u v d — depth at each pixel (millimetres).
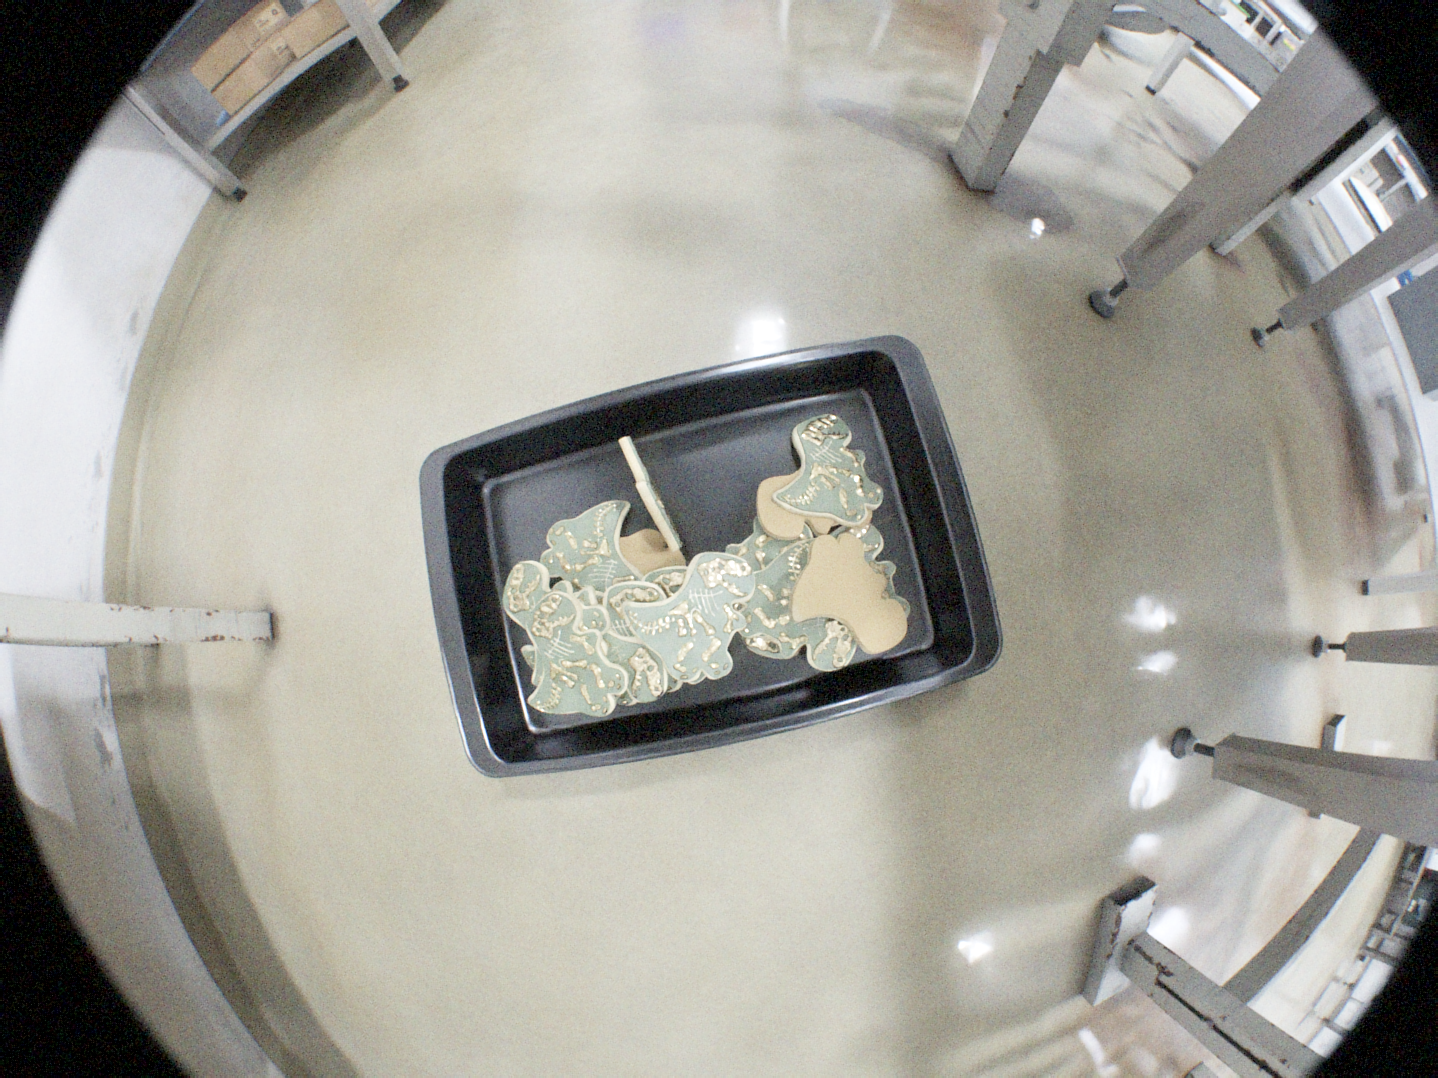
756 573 371
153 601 392
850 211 443
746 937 360
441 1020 330
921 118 470
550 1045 333
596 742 346
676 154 456
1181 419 419
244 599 395
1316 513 407
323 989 319
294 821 362
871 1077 327
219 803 356
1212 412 421
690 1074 330
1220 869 347
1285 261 478
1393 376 471
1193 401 422
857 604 352
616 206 445
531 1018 339
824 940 359
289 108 538
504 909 360
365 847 363
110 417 302
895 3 534
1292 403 429
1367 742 347
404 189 464
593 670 342
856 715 386
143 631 188
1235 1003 120
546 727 384
